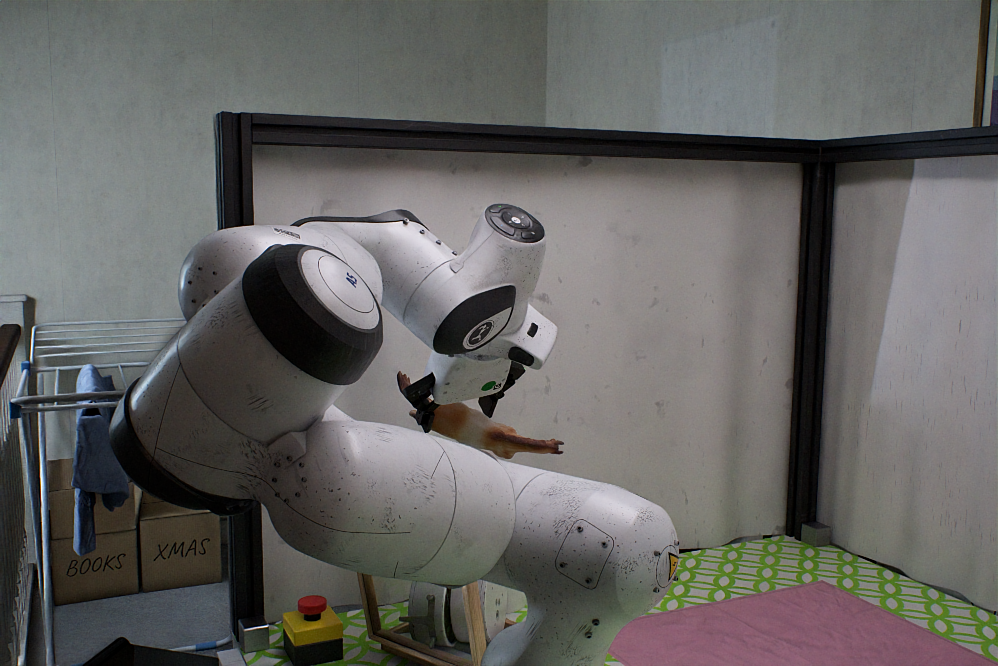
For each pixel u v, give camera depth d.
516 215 1.045
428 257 1.014
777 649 1.382
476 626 1.214
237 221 1.326
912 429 1.655
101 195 3.537
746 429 1.829
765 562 1.726
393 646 1.322
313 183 1.413
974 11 2.214
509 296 1.032
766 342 1.817
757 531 1.867
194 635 3.043
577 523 0.791
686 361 1.743
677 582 1.630
